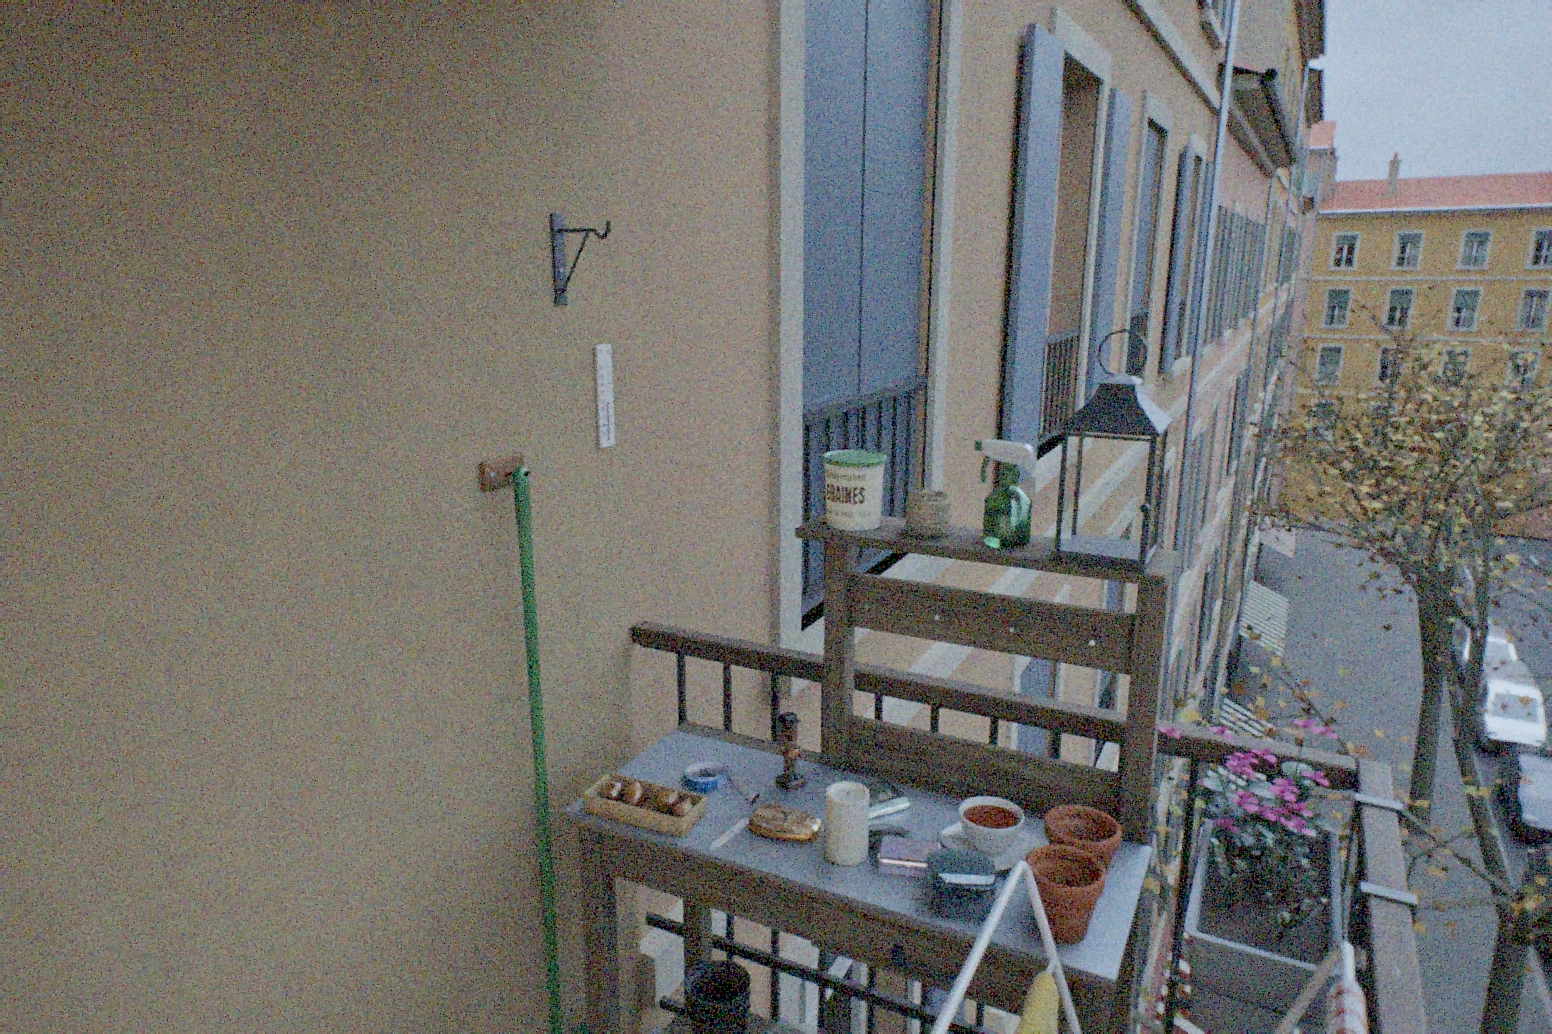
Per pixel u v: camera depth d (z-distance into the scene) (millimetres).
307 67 1370
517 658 1875
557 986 1993
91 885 1239
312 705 1487
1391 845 1383
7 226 1086
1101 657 1667
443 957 1793
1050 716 1793
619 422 2074
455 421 1672
